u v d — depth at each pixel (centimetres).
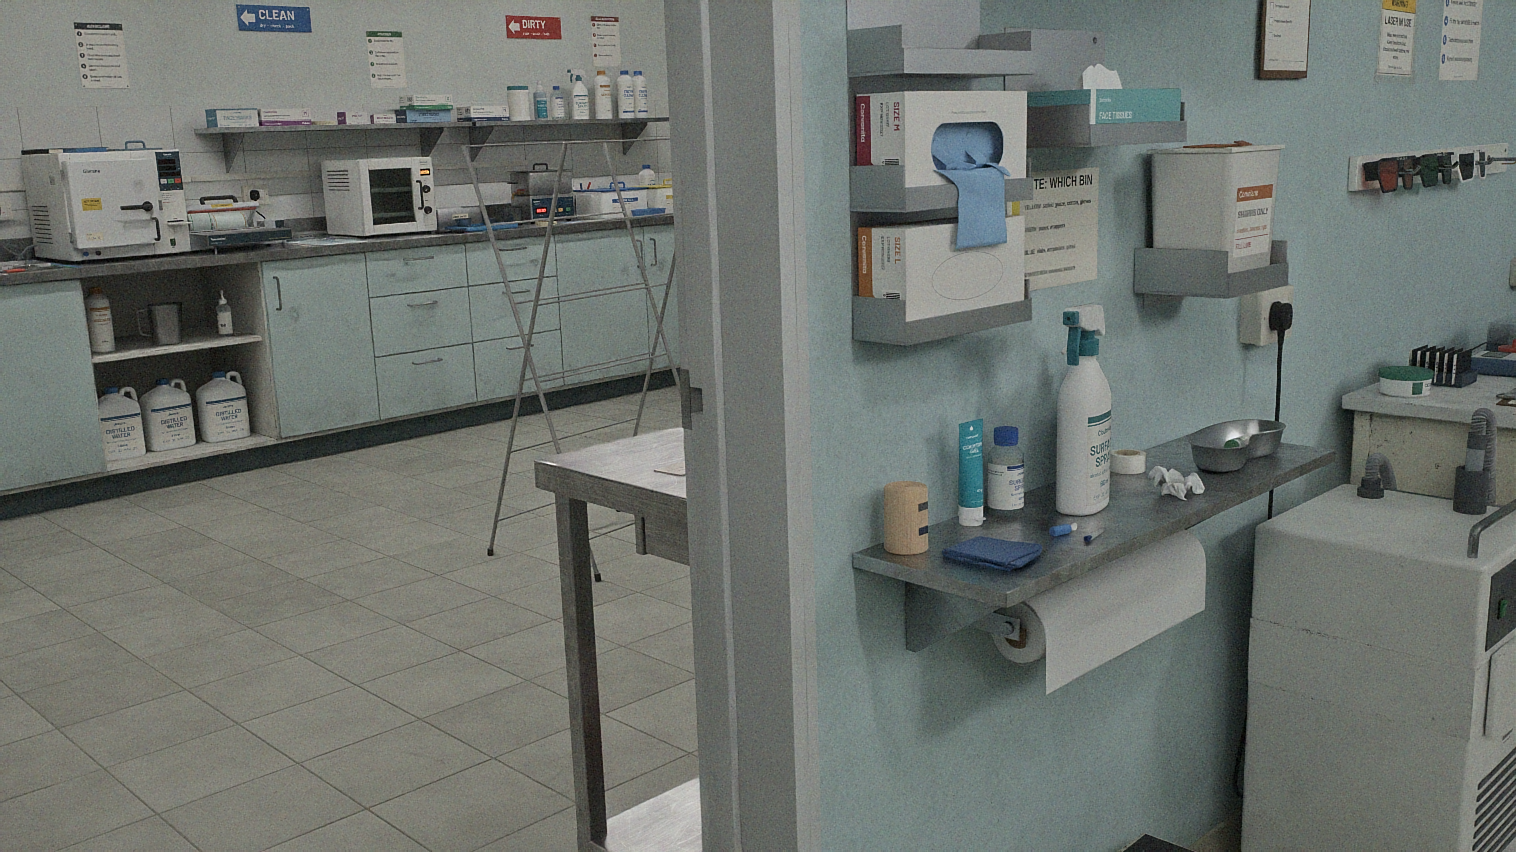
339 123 617.4
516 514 435.5
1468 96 272.4
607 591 395.7
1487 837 208.5
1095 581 173.2
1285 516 218.5
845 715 158.5
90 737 308.6
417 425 615.4
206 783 284.1
